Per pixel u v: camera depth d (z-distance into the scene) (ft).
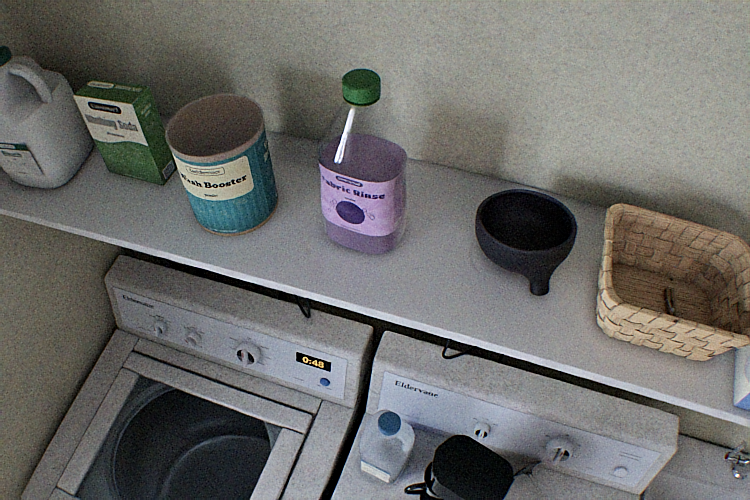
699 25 1.681
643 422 3.384
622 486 3.657
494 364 3.788
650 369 2.140
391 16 2.305
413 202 2.790
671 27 1.752
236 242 2.795
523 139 2.549
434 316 2.429
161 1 2.701
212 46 2.849
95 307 4.902
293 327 4.163
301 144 3.122
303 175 2.986
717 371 2.076
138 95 2.645
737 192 2.158
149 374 4.710
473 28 2.185
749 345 1.969
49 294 4.282
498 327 2.357
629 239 2.312
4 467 4.229
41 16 3.081
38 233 3.982
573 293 2.392
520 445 3.834
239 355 4.383
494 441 3.921
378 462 3.618
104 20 2.949
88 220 3.029
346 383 4.203
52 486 4.304
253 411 4.412
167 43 2.942
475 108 2.529
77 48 3.222
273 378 4.540
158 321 4.654
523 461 3.935
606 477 3.662
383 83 2.636
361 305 2.508
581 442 3.561
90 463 4.349
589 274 2.432
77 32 3.102
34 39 3.280
